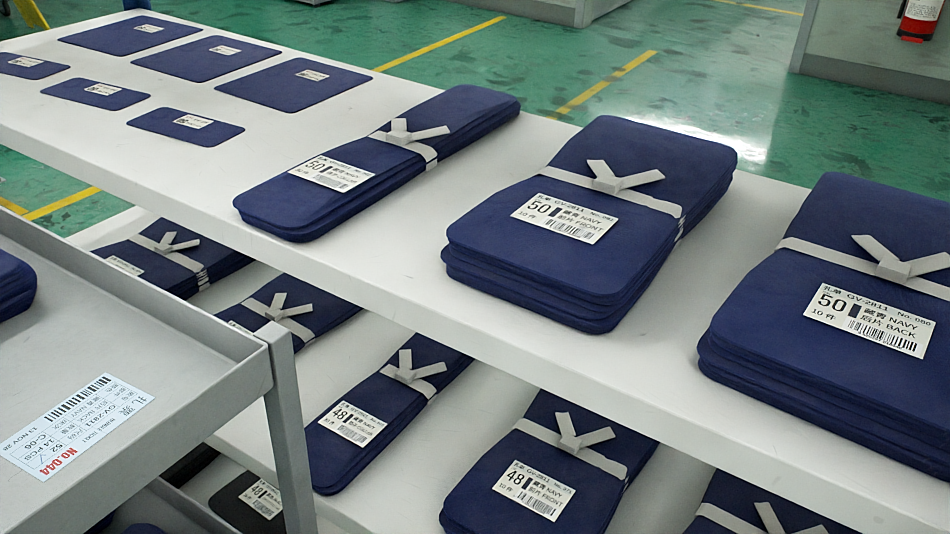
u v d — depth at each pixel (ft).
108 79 3.637
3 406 2.154
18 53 3.906
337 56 12.963
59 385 2.231
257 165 2.924
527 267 2.095
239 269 4.514
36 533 1.712
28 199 8.571
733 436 1.808
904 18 11.311
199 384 2.252
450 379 3.706
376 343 3.993
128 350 2.370
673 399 1.908
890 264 2.131
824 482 1.715
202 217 2.646
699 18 15.596
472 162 3.001
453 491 2.994
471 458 3.354
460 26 14.635
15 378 2.251
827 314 1.920
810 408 1.809
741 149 10.267
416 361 3.771
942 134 10.901
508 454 3.161
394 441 3.424
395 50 13.319
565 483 3.050
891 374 1.745
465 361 3.808
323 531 4.478
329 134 3.183
